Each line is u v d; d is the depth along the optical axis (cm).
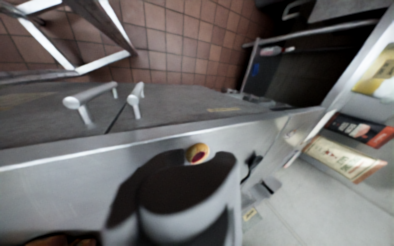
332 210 63.6
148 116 23.3
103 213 18.4
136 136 15.0
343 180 82.2
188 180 5.8
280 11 102.6
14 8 35.8
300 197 70.3
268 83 124.2
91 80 70.0
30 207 11.7
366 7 37.8
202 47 90.2
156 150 15.9
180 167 7.4
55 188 12.0
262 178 73.1
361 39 65.9
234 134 23.7
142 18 64.7
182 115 25.6
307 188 76.9
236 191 6.8
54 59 57.3
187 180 5.8
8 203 10.3
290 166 96.6
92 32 58.6
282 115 31.5
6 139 12.8
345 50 73.5
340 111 79.6
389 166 62.1
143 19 65.2
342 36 73.5
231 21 88.6
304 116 41.0
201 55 93.5
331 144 75.5
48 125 16.6
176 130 17.6
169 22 71.6
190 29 79.3
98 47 63.1
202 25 81.2
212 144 21.9
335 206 66.0
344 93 53.9
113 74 73.7
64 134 14.9
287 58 109.7
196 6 73.0
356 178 65.1
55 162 10.5
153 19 67.2
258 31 104.6
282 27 109.2
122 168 14.9
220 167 7.1
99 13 16.8
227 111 31.9
